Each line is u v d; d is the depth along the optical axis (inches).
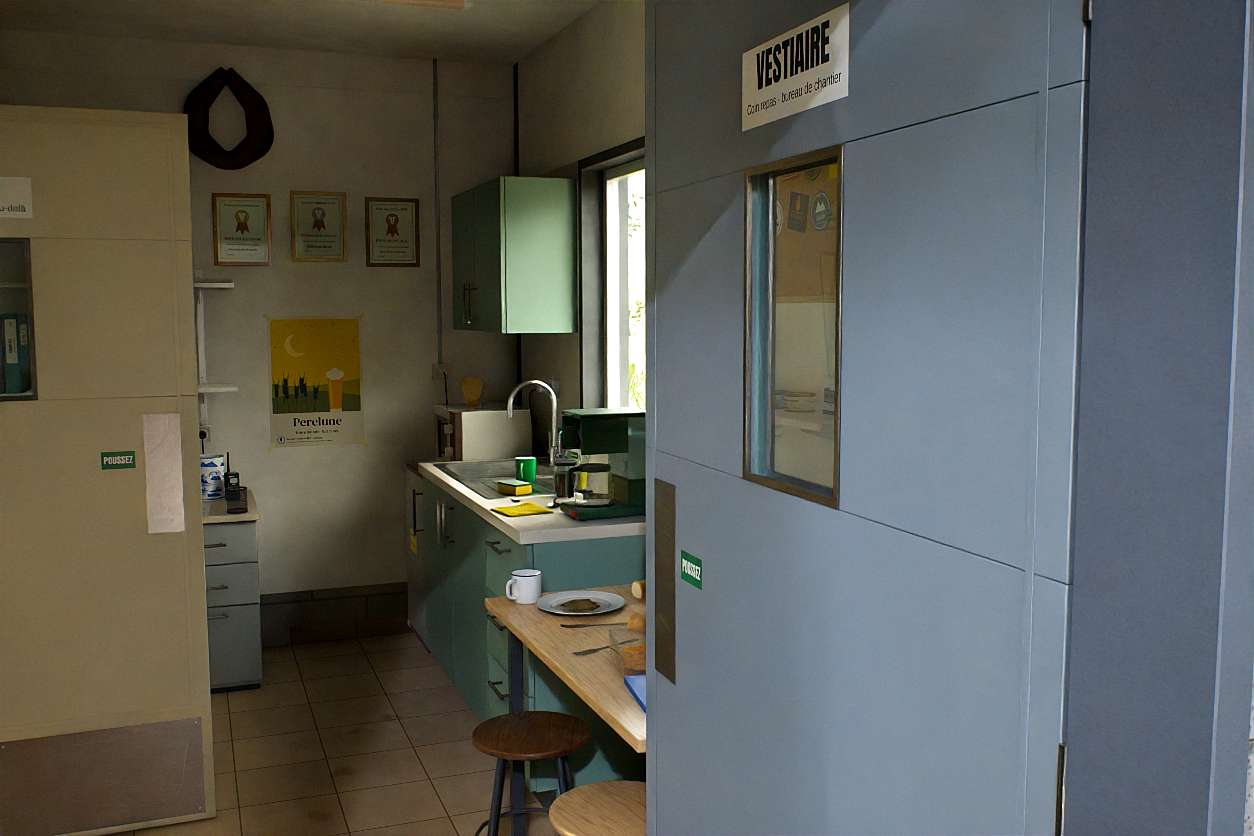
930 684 49.13
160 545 131.22
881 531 52.45
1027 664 42.93
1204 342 34.67
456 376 214.60
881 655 52.81
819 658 58.47
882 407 52.00
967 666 46.57
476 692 159.13
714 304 69.46
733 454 67.62
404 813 138.21
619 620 117.14
